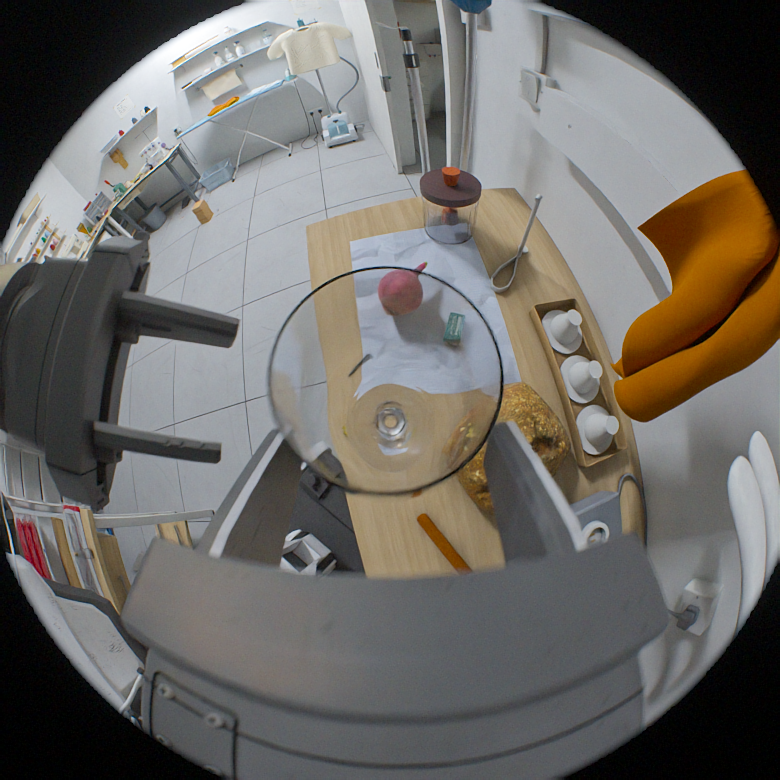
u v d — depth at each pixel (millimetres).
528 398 356
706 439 201
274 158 2001
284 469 91
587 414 394
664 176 121
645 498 350
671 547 253
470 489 355
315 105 1676
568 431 401
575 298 419
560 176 353
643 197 175
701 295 102
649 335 171
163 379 1528
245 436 1363
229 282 1620
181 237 1895
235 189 1942
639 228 160
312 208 1687
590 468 383
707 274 90
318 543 935
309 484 1026
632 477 359
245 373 1443
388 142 1536
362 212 545
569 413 390
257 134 1804
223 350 1499
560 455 335
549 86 191
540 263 472
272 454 83
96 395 68
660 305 155
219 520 56
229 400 1420
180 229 1940
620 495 363
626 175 180
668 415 286
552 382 422
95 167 797
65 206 741
